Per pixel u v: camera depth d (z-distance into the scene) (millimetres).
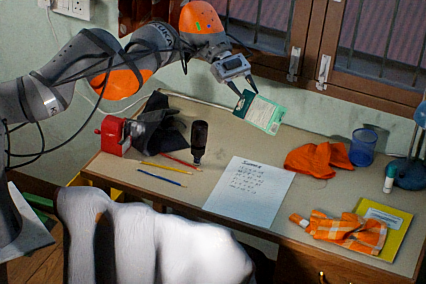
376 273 2307
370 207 2512
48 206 3476
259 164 2656
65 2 2916
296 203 2510
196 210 2455
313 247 2355
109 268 2336
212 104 2912
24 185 3570
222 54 2593
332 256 2339
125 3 2766
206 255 2104
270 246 3189
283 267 2471
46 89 2296
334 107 2754
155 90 2859
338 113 2760
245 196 2518
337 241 2371
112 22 2935
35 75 2308
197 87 2935
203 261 2117
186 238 2134
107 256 2316
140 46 2448
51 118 3300
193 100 2926
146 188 2512
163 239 2157
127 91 2382
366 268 2312
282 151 2724
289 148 2741
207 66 2871
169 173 2581
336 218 2446
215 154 2682
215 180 2571
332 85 2704
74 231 2218
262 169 2635
